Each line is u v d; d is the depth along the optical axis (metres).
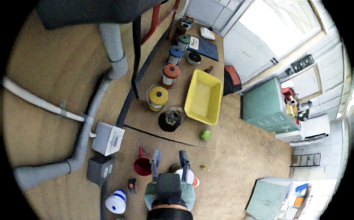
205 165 0.502
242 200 1.333
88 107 0.147
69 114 0.095
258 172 1.602
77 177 0.120
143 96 0.514
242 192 1.385
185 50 0.624
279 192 0.801
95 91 0.158
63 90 0.081
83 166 0.150
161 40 0.752
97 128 0.200
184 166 0.144
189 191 0.087
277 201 0.711
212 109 0.567
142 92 0.518
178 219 0.050
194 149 0.511
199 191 0.452
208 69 0.657
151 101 0.398
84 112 0.146
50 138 0.061
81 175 0.137
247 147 1.661
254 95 1.526
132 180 0.366
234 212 1.215
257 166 1.630
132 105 0.487
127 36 0.197
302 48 0.469
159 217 0.051
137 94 0.459
